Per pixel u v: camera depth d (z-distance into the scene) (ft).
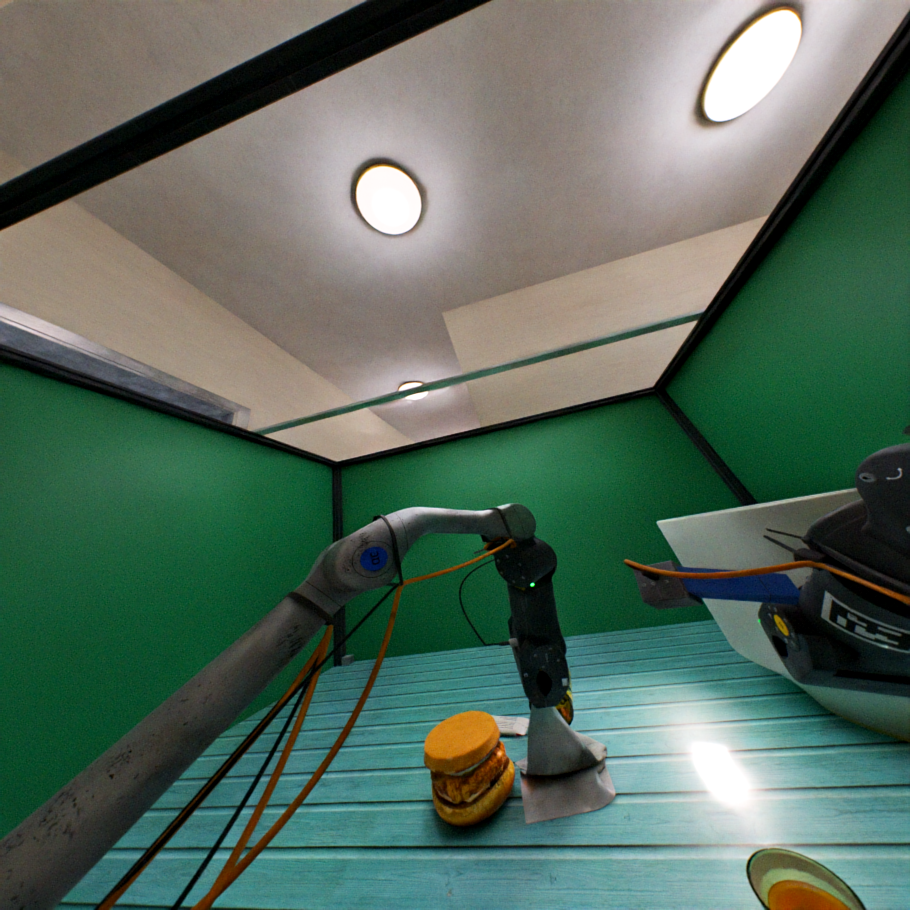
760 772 1.108
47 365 1.947
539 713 1.317
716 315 2.526
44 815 0.459
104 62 2.720
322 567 0.907
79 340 3.121
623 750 1.330
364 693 0.676
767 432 2.533
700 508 3.145
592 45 3.092
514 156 3.875
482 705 1.913
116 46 2.653
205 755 1.880
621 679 1.941
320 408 6.949
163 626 2.054
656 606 0.894
